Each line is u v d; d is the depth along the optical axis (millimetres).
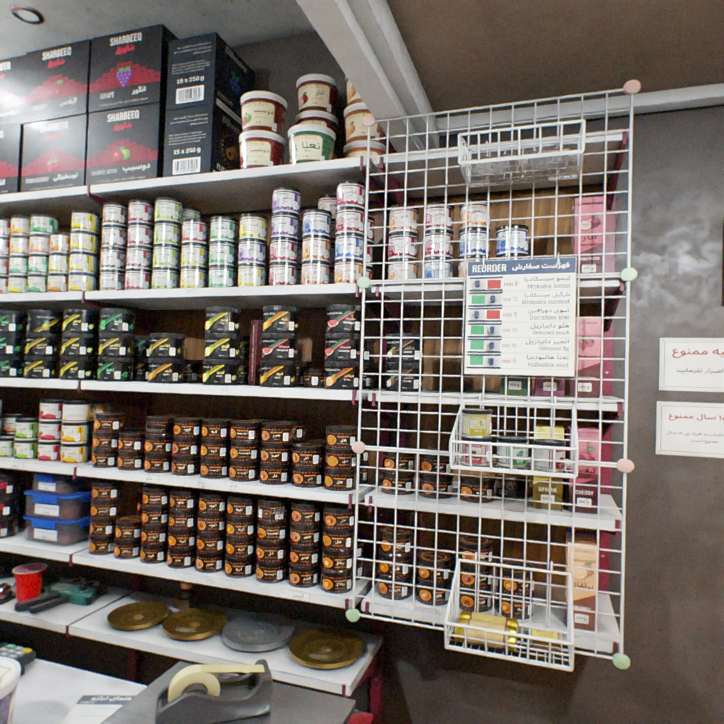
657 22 1120
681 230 1409
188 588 1741
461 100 1458
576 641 1174
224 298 1534
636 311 1435
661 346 1411
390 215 1395
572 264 1183
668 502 1395
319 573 1434
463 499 1306
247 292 1459
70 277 1674
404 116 1326
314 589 1393
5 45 1882
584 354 1253
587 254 1186
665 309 1414
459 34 1176
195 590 1820
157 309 1865
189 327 1861
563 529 1466
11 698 816
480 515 1233
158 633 1571
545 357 1192
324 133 1452
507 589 1261
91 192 1639
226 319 1511
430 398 1294
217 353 1506
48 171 1724
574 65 1282
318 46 1754
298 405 1723
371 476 1585
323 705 773
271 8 1655
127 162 1626
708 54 1225
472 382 1556
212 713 725
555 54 1240
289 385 1455
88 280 1682
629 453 1427
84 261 1675
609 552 1414
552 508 1234
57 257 1698
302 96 1611
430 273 1344
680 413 1392
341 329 1392
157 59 1603
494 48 1223
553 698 1462
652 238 1429
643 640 1401
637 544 1413
